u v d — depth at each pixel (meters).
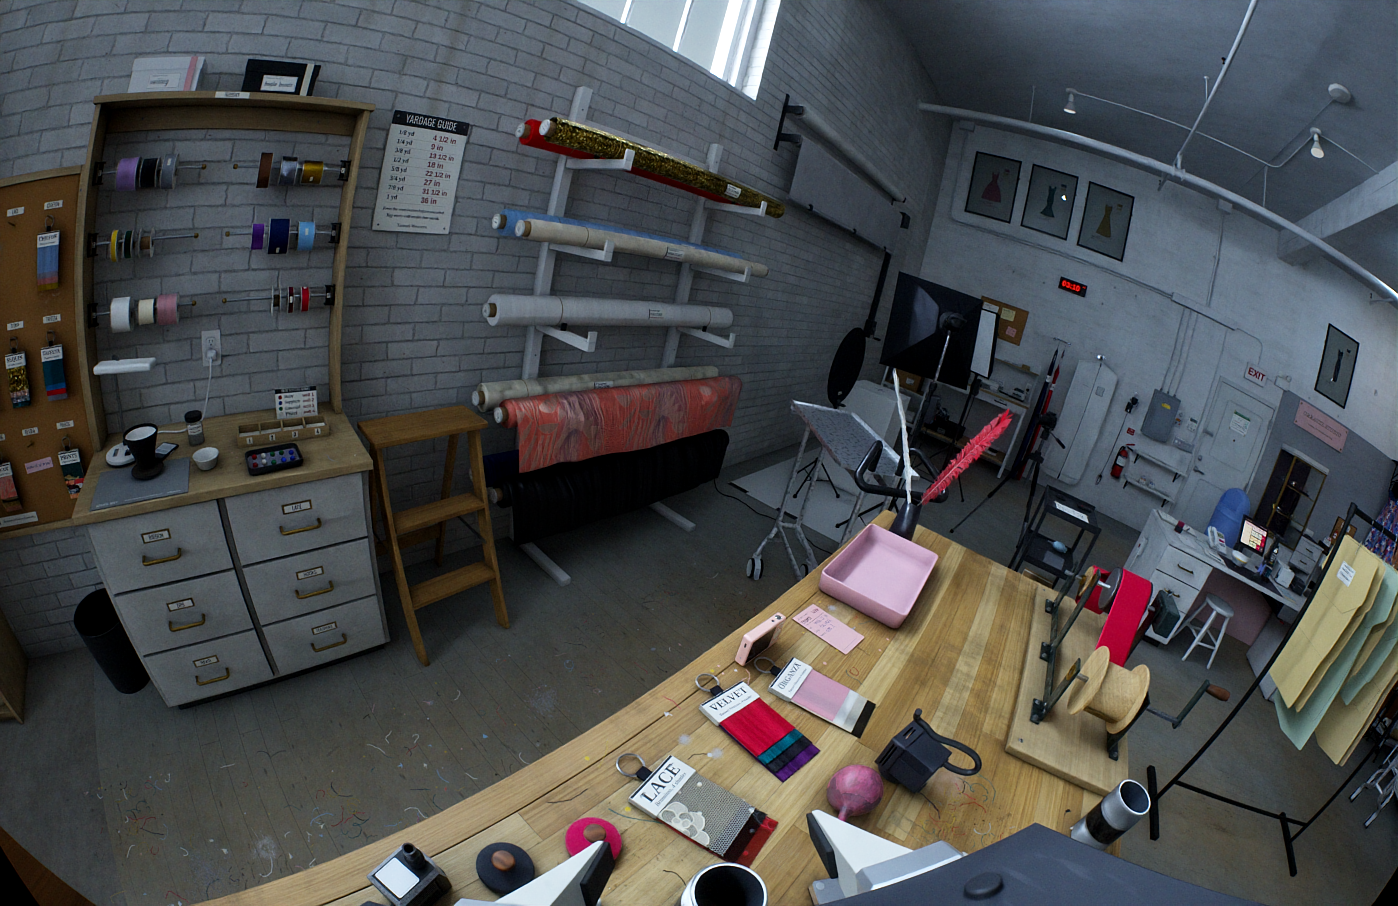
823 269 3.902
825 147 3.267
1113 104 3.012
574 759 0.520
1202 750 1.033
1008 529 3.838
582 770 0.508
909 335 2.658
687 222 2.544
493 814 0.413
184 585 0.788
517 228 1.513
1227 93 1.736
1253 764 1.138
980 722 0.676
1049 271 4.960
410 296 1.583
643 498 2.473
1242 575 1.887
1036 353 5.223
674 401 2.414
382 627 1.392
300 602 1.117
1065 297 4.887
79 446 0.664
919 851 0.068
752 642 0.729
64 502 0.619
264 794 0.762
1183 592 2.176
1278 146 1.733
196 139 0.751
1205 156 2.747
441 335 1.745
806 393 4.503
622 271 2.344
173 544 0.752
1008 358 5.457
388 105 1.210
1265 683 1.703
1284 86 1.152
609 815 0.455
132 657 0.732
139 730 0.625
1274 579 1.905
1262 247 3.035
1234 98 1.719
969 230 5.503
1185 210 3.664
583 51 1.653
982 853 0.054
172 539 0.749
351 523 1.213
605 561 2.408
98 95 0.389
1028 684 0.750
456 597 1.876
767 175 2.895
